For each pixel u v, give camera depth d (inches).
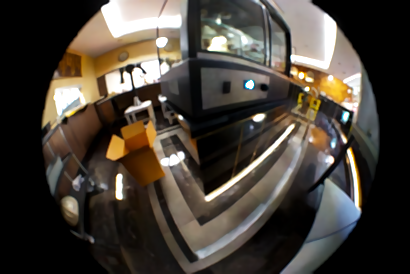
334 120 92.81
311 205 17.37
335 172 22.64
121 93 50.16
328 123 75.83
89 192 17.94
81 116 32.46
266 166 35.61
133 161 23.08
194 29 5.33
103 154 40.61
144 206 22.59
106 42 25.98
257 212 21.68
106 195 21.15
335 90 79.47
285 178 29.55
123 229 13.65
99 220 11.23
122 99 75.37
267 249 11.59
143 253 9.64
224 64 8.99
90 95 44.72
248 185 29.74
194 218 21.59
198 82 8.63
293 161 35.68
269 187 27.90
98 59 38.79
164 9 7.13
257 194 26.57
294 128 61.01
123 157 18.37
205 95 9.70
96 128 56.42
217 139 14.89
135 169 24.33
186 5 3.23
